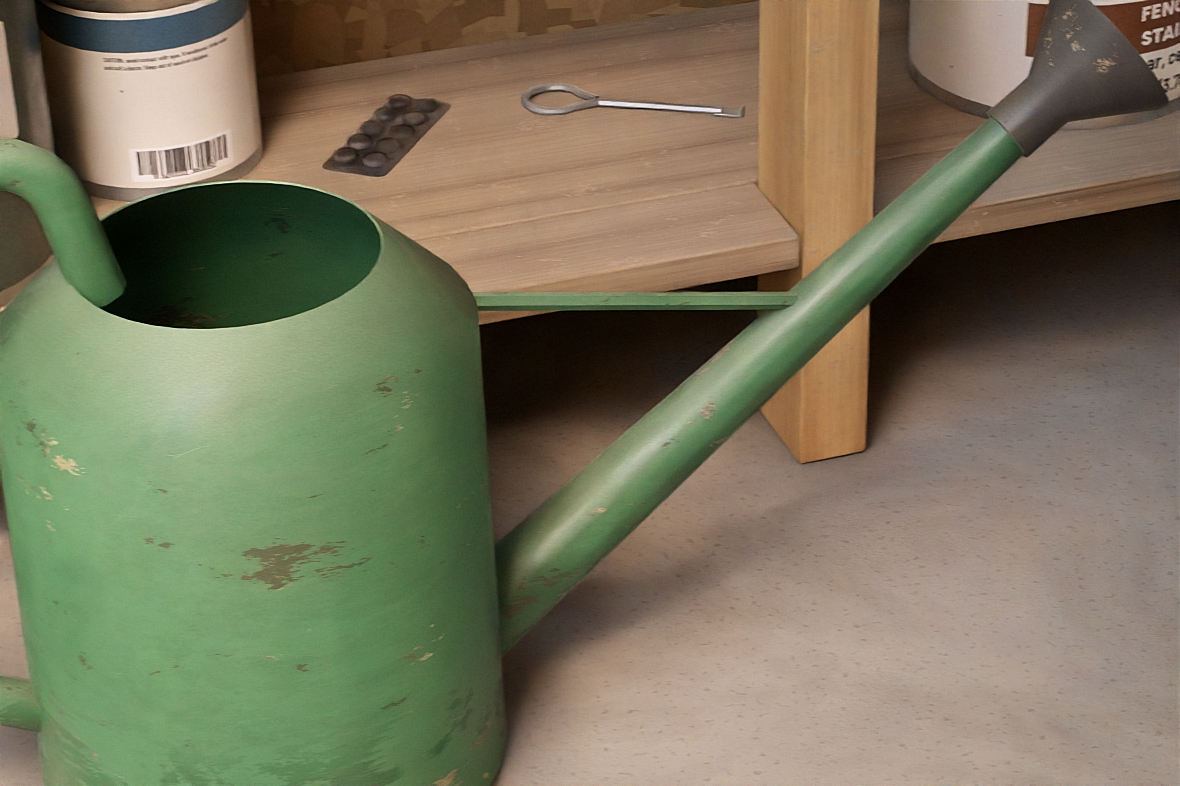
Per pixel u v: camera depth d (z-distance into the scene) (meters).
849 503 1.445
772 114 1.418
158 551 1.107
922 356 1.570
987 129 1.252
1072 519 1.427
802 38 1.357
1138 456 1.476
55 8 1.416
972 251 1.674
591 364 1.572
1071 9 1.232
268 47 1.677
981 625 1.351
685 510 1.443
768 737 1.281
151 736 1.157
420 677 1.173
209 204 1.230
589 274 1.379
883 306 1.620
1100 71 1.229
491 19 1.714
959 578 1.385
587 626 1.358
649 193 1.450
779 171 1.424
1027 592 1.373
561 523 1.265
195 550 1.104
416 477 1.129
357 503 1.112
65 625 1.154
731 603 1.371
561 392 1.546
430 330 1.138
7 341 1.146
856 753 1.269
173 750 1.158
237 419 1.087
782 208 1.429
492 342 1.595
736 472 1.472
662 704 1.304
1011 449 1.485
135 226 1.228
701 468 1.476
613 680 1.320
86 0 1.402
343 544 1.117
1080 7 1.227
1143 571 1.386
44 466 1.116
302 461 1.091
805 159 1.386
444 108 1.543
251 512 1.096
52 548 1.137
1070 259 1.663
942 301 1.623
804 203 1.398
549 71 1.582
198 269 1.265
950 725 1.285
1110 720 1.285
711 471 1.474
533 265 1.386
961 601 1.368
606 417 1.523
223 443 1.085
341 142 1.510
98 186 1.458
